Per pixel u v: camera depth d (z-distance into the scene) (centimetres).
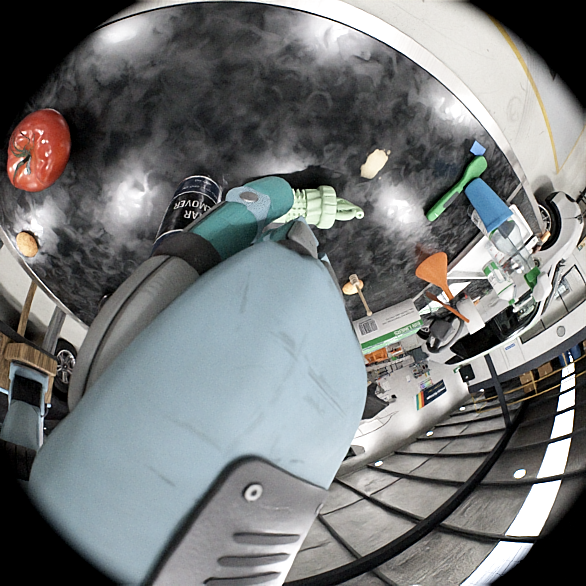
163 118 11.8
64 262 18.6
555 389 312.0
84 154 9.5
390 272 51.3
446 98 13.3
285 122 16.7
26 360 15.2
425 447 662.0
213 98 12.1
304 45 8.8
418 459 578.7
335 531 272.1
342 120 17.4
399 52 8.9
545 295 19.6
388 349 577.9
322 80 12.7
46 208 10.3
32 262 13.5
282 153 20.1
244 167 20.5
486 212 24.8
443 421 871.5
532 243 57.8
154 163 15.7
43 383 20.7
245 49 8.2
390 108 15.9
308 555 195.4
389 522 257.8
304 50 9.3
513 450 251.2
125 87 6.5
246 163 20.1
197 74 9.2
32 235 10.7
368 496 419.6
